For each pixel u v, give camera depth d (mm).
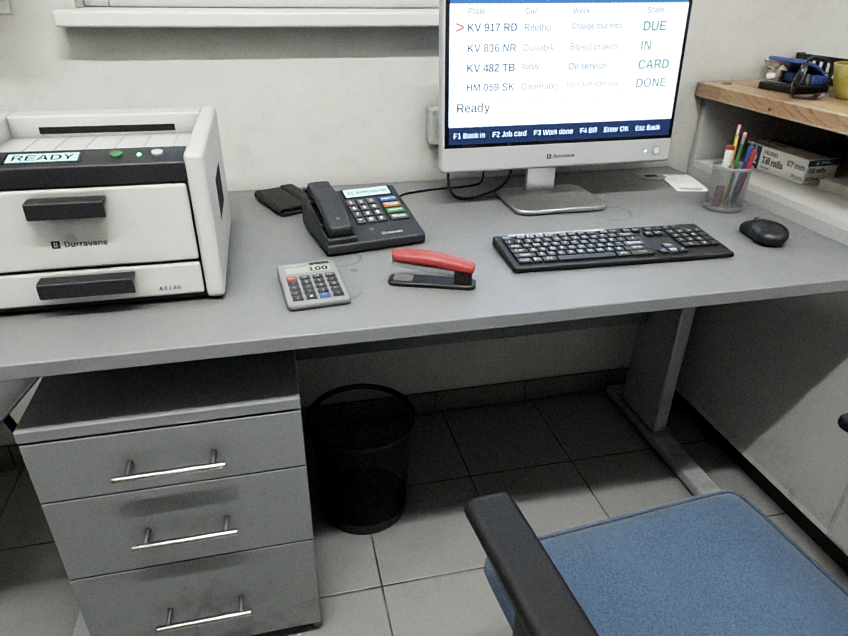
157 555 1107
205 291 1008
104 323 940
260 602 1222
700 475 1680
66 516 1025
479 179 1632
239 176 1518
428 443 1847
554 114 1348
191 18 1281
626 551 921
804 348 1441
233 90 1425
